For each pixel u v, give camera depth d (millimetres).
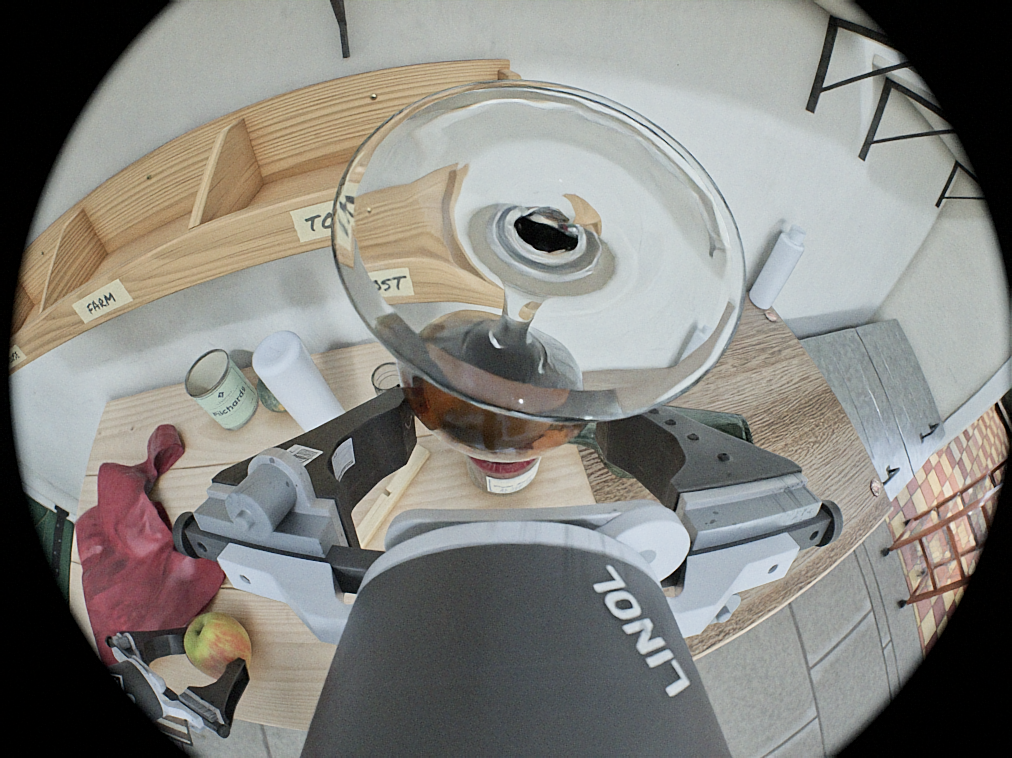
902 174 392
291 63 201
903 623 644
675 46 251
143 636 149
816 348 650
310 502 71
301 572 59
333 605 52
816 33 205
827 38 204
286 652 243
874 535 940
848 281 674
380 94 246
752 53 249
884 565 844
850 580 848
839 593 828
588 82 284
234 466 81
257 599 272
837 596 823
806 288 654
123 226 224
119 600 199
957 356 536
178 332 379
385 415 124
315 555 64
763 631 806
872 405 595
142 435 369
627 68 273
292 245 203
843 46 208
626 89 293
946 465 1072
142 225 238
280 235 194
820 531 66
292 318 433
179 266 178
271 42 177
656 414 119
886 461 529
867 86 251
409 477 364
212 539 62
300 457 89
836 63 235
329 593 55
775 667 714
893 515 974
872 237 548
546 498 366
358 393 438
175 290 190
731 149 363
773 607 273
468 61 240
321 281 403
